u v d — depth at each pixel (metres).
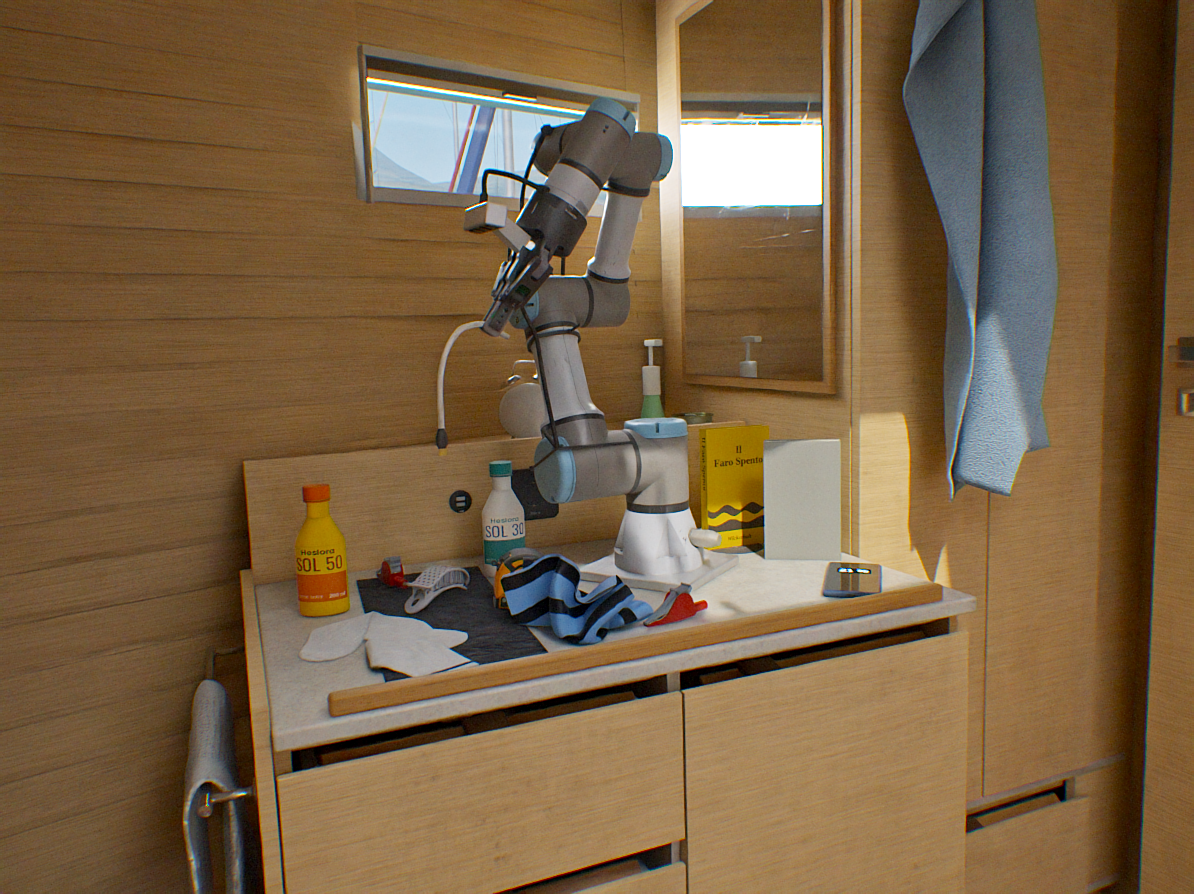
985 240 1.182
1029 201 1.156
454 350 1.686
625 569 1.218
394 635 1.005
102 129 1.328
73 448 1.300
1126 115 1.471
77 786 1.266
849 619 1.027
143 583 1.351
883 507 1.321
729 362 1.580
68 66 1.303
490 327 1.018
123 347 1.342
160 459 1.376
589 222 1.880
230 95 1.440
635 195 1.170
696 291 1.670
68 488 1.295
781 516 1.295
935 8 1.155
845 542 1.337
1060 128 1.387
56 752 1.256
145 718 1.329
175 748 1.348
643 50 1.965
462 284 1.703
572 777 0.911
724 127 1.536
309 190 1.517
